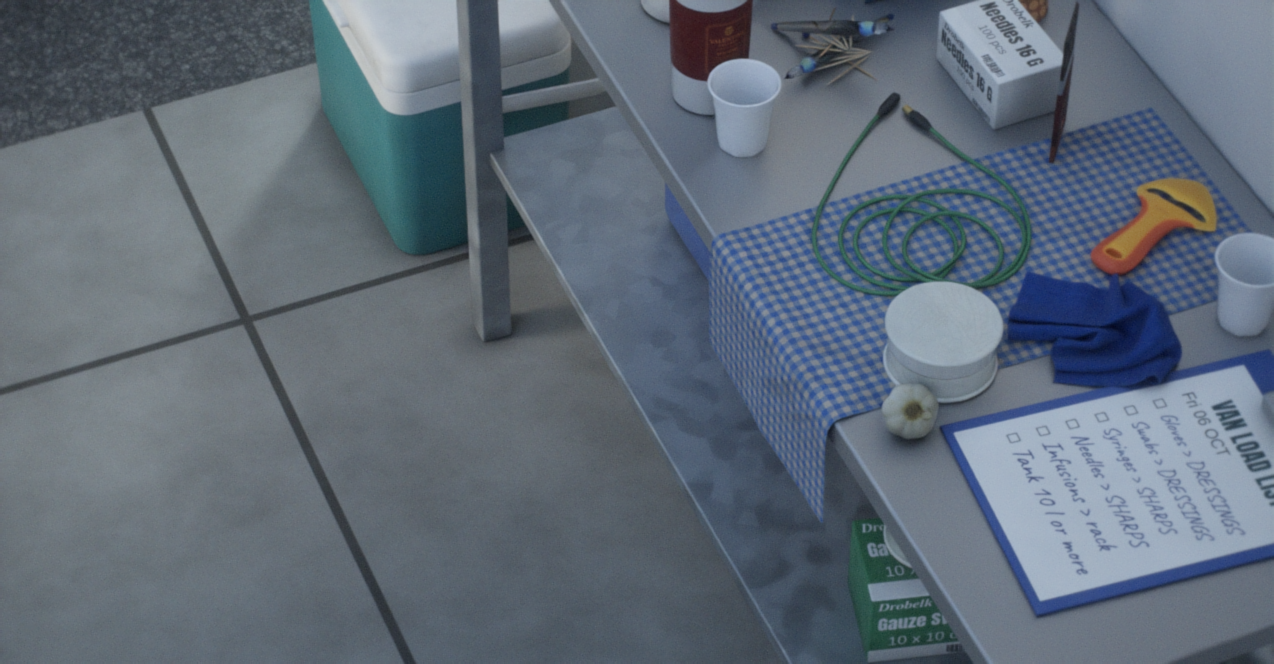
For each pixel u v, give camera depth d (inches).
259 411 152.29
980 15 119.06
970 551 102.80
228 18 173.97
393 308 157.43
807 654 125.31
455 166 156.64
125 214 162.43
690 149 117.08
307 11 174.40
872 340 109.79
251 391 153.26
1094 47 121.38
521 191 145.08
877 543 124.35
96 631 142.32
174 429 151.42
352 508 147.75
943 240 113.46
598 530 146.76
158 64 171.12
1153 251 113.05
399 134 154.03
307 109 168.40
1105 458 105.54
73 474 149.29
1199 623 100.57
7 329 156.35
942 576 102.02
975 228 113.92
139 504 147.91
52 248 160.59
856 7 123.12
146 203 163.04
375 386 153.51
